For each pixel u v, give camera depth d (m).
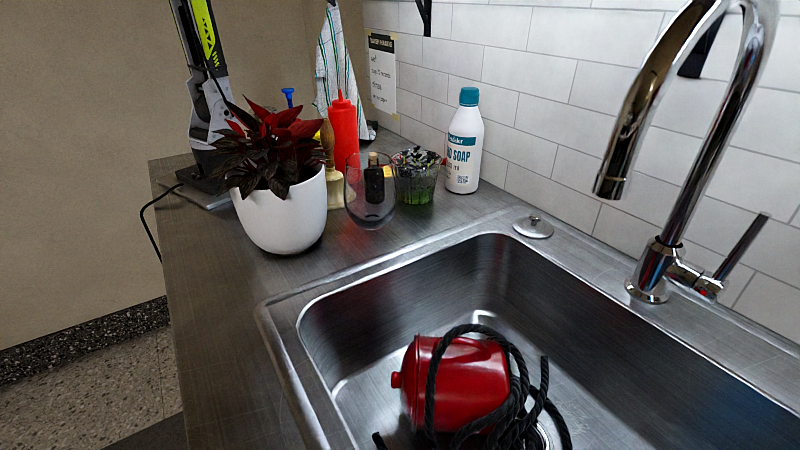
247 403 0.367
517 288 0.635
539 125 0.634
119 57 1.160
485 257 0.648
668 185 0.491
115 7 1.104
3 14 0.993
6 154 1.121
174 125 1.324
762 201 0.414
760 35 0.310
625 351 0.492
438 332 0.659
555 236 0.610
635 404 0.498
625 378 0.501
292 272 0.538
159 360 1.486
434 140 0.905
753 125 0.401
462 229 0.628
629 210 0.546
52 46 1.070
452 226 0.641
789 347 0.418
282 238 0.532
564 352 0.581
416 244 0.589
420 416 0.448
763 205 0.414
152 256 1.490
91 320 1.469
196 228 0.638
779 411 0.366
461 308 0.680
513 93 0.660
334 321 0.521
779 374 0.390
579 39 0.532
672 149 0.474
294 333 0.439
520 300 0.636
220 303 0.485
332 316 0.516
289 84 1.474
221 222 0.654
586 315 0.530
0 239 1.205
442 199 0.723
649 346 0.462
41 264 1.298
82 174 1.244
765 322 0.446
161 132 1.313
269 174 0.465
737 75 0.344
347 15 1.108
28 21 1.023
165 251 0.582
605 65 0.513
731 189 0.435
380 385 0.571
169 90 1.269
